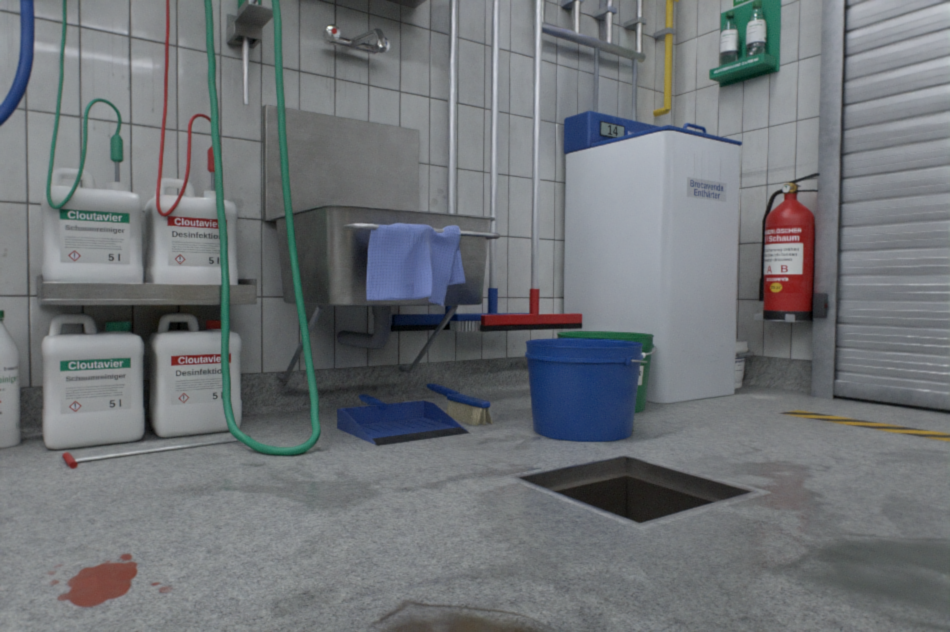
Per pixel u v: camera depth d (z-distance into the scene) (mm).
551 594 737
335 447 1417
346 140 1874
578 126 2281
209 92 1560
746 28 2439
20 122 1468
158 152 1628
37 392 1504
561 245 2389
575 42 2314
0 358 1368
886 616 693
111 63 1564
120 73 1575
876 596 739
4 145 1453
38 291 1393
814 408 1960
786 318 2161
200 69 1676
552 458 1340
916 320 1956
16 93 1187
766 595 739
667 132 1984
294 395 1845
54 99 1502
